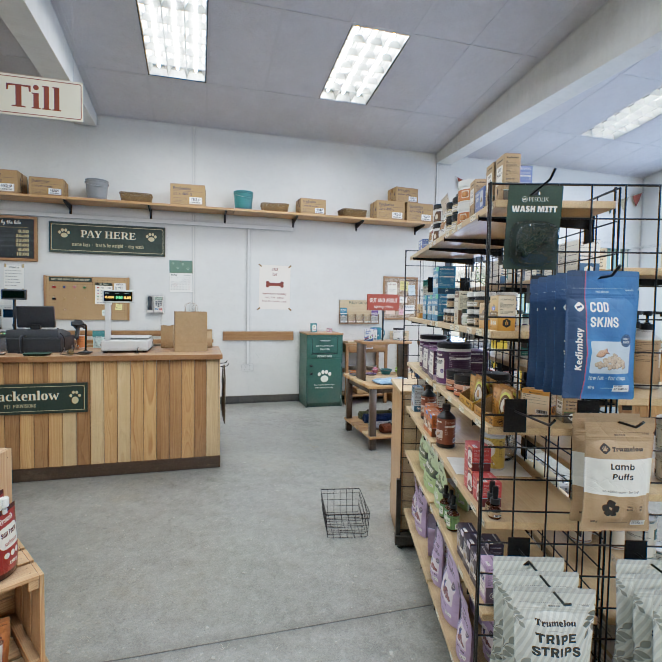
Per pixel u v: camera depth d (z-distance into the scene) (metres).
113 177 5.594
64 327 5.530
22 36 3.658
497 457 1.516
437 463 1.863
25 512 2.871
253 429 4.860
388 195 6.472
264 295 6.151
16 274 5.367
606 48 3.911
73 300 5.522
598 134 6.312
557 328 0.901
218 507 2.987
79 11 3.914
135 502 3.042
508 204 1.052
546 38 4.352
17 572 1.290
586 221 1.241
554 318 0.934
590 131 6.272
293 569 2.301
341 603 2.044
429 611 2.000
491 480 1.213
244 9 3.928
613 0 3.846
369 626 1.900
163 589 2.123
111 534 2.618
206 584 2.167
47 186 5.156
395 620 1.939
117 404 3.509
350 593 2.116
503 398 1.202
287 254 6.208
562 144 6.512
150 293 5.770
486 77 4.938
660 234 7.472
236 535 2.630
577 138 6.344
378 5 3.912
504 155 1.125
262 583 2.181
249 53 4.485
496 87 5.120
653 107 5.632
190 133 5.806
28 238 5.372
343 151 6.347
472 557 1.302
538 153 6.788
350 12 3.985
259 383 6.191
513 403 1.119
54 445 3.396
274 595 2.093
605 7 3.922
